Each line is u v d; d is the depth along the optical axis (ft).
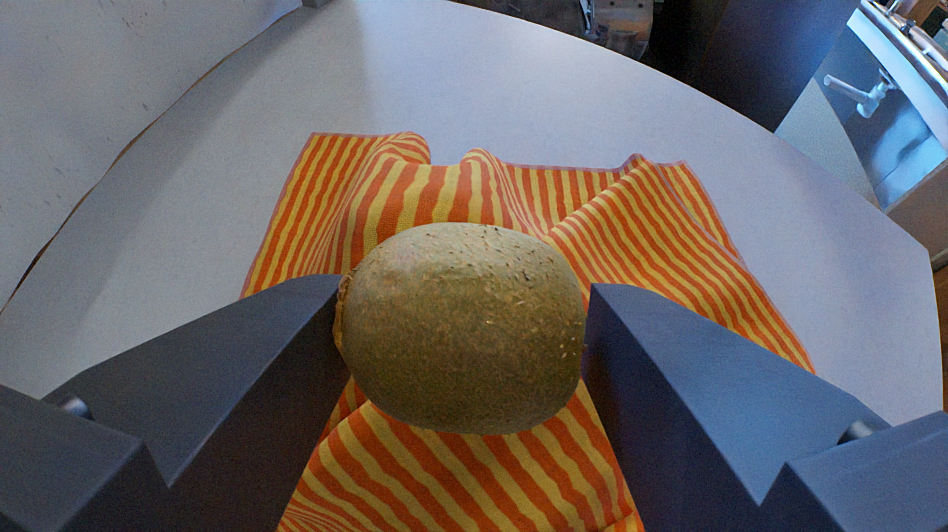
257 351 0.181
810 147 3.383
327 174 0.914
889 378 0.638
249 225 0.852
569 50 1.189
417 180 0.509
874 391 0.628
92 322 0.711
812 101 3.284
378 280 0.233
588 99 1.060
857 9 2.294
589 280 0.597
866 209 0.913
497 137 0.975
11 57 0.511
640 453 0.188
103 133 0.918
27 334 0.672
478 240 0.255
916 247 0.842
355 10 1.354
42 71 0.617
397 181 0.509
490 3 2.013
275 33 1.305
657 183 0.826
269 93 1.097
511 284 0.232
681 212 0.827
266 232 0.834
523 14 1.984
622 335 0.237
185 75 1.121
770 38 1.711
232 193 0.900
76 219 0.876
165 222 0.860
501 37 1.218
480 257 0.241
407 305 0.221
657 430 0.173
